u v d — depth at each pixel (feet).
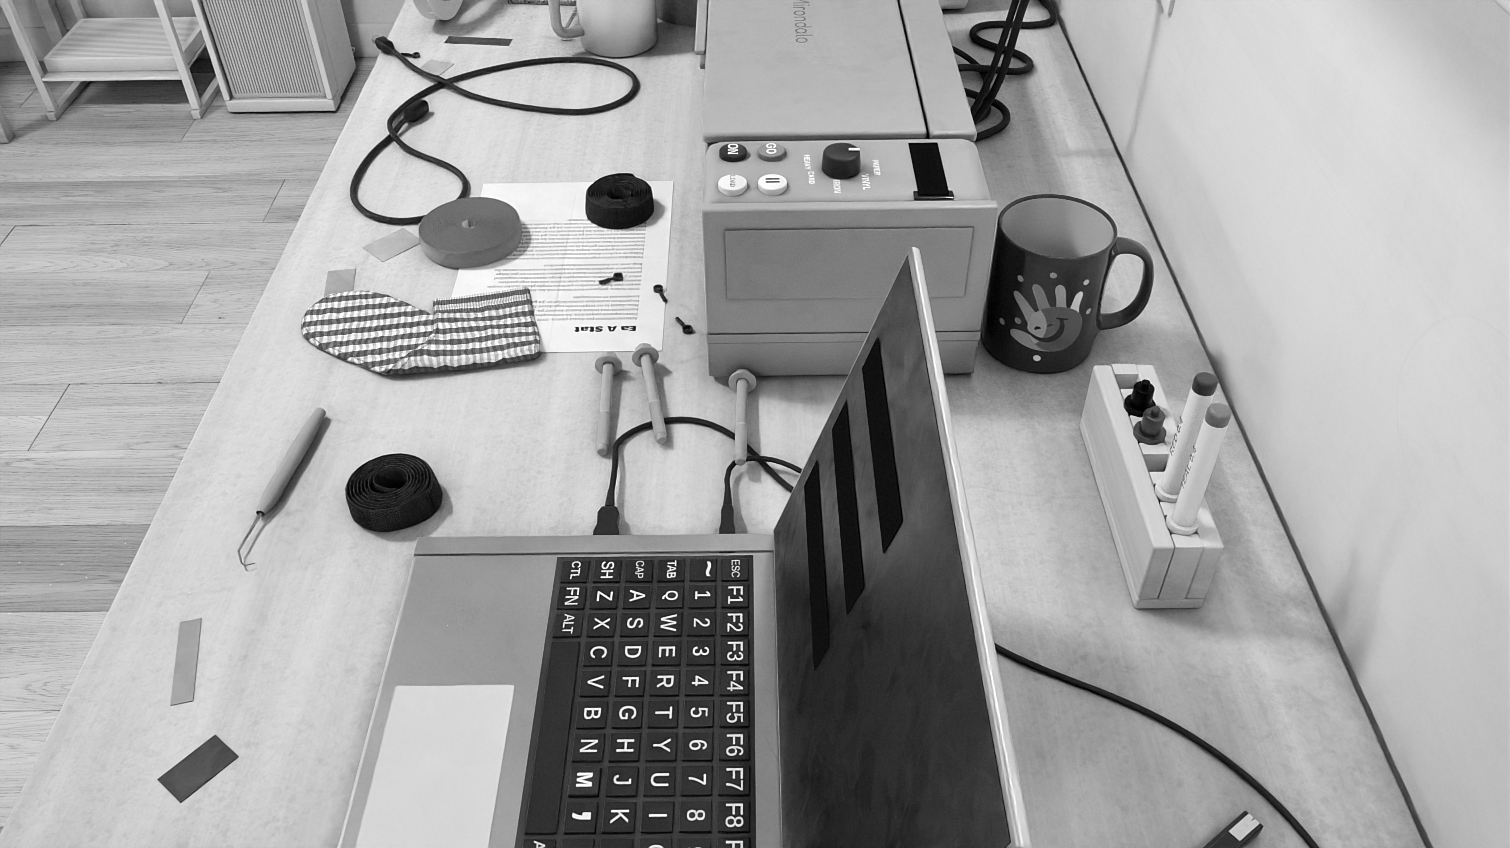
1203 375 2.137
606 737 2.092
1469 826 1.916
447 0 4.300
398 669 2.204
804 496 2.249
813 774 1.848
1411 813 2.085
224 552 2.485
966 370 2.837
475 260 3.199
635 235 3.317
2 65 10.672
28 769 5.478
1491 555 1.851
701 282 3.156
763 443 2.705
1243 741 2.130
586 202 3.368
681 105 3.860
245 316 7.944
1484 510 1.867
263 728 2.174
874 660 1.702
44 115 9.988
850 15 3.228
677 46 4.170
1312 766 2.092
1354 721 2.158
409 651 2.233
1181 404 2.784
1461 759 1.935
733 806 1.986
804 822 1.839
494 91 3.945
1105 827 2.013
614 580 2.345
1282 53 2.558
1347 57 2.280
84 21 10.223
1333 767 2.090
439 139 3.720
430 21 4.342
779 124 2.801
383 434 2.742
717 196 2.585
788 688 2.075
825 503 2.106
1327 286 2.369
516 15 4.370
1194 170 3.072
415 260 3.245
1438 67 1.979
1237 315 2.810
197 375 7.506
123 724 2.184
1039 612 2.346
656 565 2.378
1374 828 2.006
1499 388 1.826
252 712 2.199
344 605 2.379
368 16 10.483
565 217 3.387
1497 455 1.833
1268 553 2.449
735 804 1.989
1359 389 2.248
